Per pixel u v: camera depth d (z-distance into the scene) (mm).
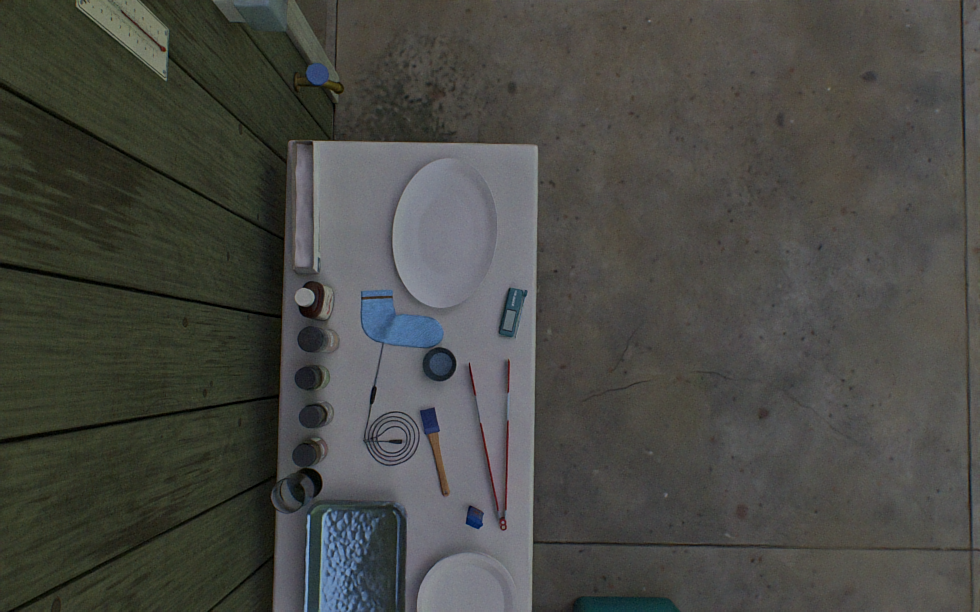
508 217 2010
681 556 2691
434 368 1984
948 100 2785
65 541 1107
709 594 2684
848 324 2738
